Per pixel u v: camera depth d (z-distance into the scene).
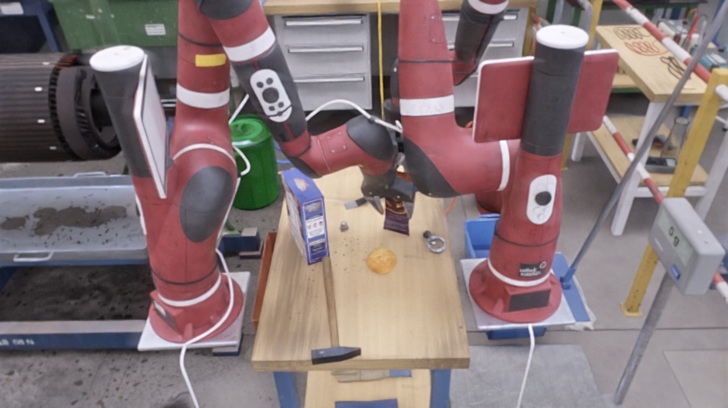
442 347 1.159
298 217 1.307
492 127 1.013
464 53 1.286
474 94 3.196
